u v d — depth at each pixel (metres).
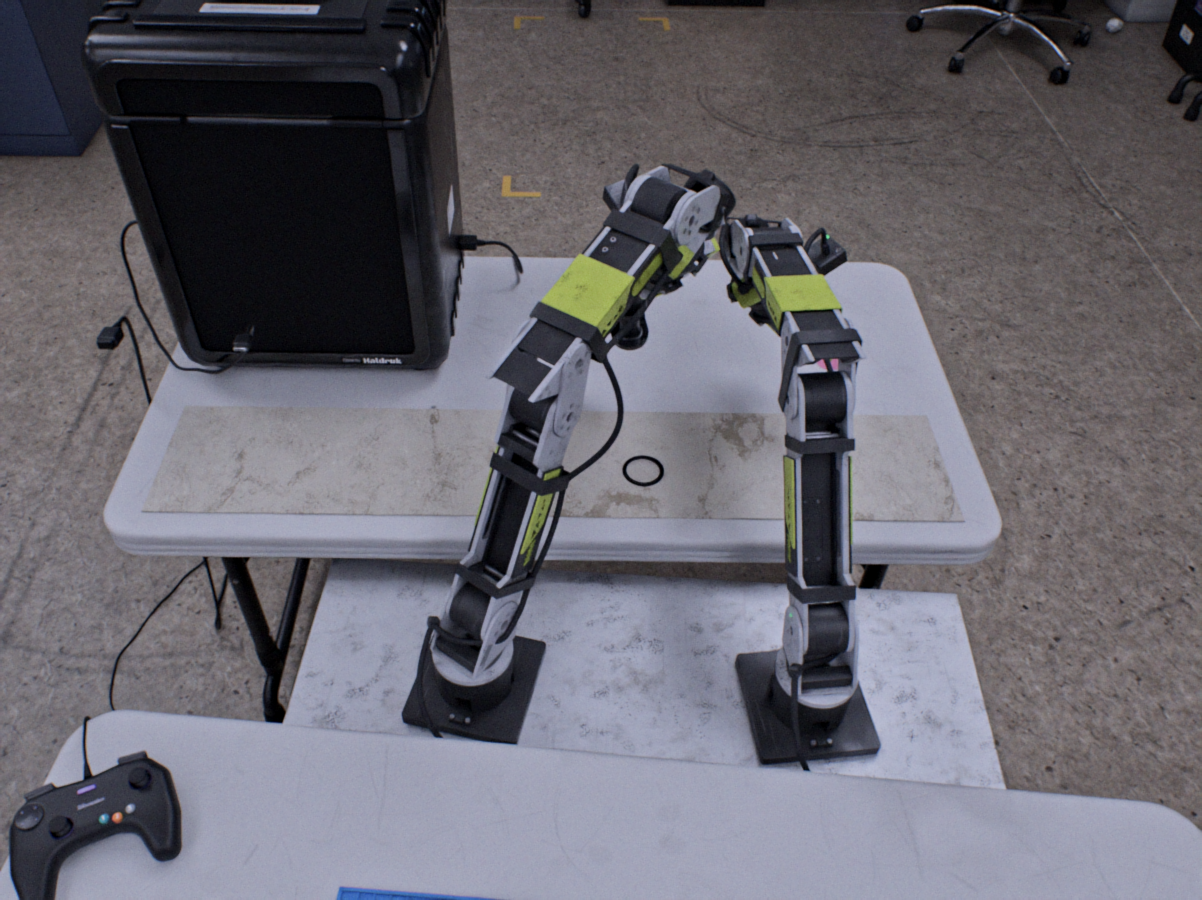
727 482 1.350
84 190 3.002
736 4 4.077
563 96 3.493
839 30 3.935
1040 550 2.078
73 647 1.870
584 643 1.253
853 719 1.168
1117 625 1.948
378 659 1.231
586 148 3.236
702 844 1.003
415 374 1.501
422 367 1.478
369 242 1.307
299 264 1.332
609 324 0.994
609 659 1.237
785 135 3.322
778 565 2.038
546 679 1.216
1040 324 2.621
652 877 0.979
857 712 1.175
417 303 1.370
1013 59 3.774
